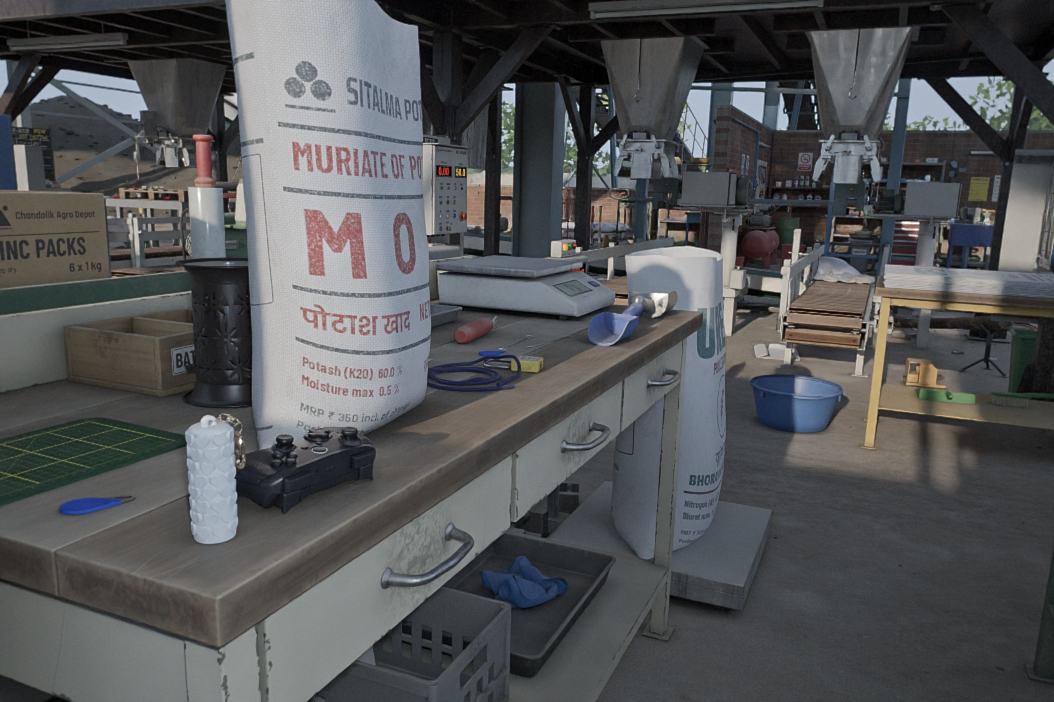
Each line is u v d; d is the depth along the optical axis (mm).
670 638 2121
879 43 5245
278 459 711
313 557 652
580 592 1932
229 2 800
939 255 14463
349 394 873
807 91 8317
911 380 5115
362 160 840
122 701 678
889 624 2226
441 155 4560
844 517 2966
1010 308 3488
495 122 8374
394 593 832
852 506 3075
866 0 4386
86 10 5203
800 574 2505
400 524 771
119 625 663
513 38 6402
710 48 6271
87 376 1111
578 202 8170
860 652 2083
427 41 6143
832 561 2602
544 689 1557
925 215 6179
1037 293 3439
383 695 1276
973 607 2334
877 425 4196
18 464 792
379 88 867
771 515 2699
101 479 768
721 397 2413
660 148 6044
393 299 893
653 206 6907
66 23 5998
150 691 662
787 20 5356
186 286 1641
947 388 5084
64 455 821
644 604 1891
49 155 12797
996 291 3494
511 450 997
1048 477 3474
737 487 3238
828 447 3797
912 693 1916
